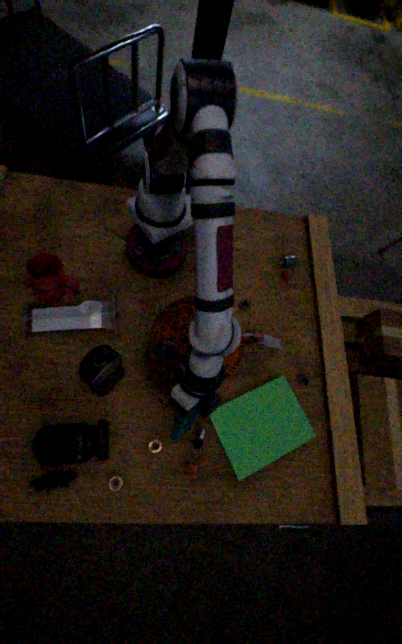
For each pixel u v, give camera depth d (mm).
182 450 737
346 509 737
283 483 750
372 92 2740
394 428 1233
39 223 879
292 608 1283
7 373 727
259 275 948
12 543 1195
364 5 3139
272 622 1254
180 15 2639
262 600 1275
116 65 2268
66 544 1225
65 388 739
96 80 1758
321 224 1042
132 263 865
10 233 853
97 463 696
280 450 765
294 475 761
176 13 2639
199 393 475
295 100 2496
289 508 733
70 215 906
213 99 331
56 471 622
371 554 1410
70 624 1141
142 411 752
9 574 1161
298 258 974
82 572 1203
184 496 703
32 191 912
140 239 821
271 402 804
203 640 1194
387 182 2340
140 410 752
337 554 1385
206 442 753
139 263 836
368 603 1338
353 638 1282
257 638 1226
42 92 1654
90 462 694
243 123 2284
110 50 1271
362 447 1188
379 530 1453
